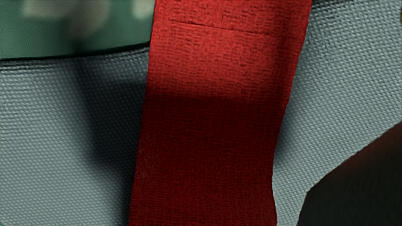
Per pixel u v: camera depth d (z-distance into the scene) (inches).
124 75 7.22
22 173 7.88
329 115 7.77
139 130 7.67
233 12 6.88
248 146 7.66
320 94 7.58
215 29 6.98
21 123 7.48
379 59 7.38
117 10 6.84
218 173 7.51
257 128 7.61
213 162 7.55
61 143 7.69
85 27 6.92
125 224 8.48
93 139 7.69
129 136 7.71
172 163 7.45
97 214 8.34
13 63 7.05
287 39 7.09
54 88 7.26
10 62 7.04
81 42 7.02
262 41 7.09
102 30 6.96
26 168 7.85
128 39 7.04
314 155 8.09
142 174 7.29
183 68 7.20
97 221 8.41
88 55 7.11
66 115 7.47
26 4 6.73
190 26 6.94
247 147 7.66
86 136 7.66
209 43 7.07
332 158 8.14
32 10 6.77
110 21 6.91
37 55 7.06
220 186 7.39
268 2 6.84
